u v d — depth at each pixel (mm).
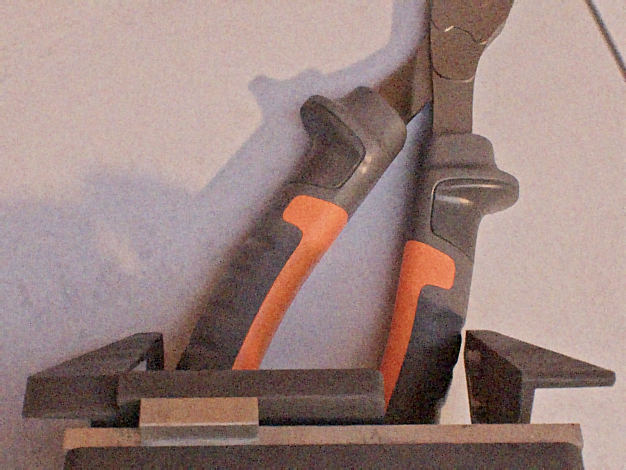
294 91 429
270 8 434
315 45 432
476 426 293
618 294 421
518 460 287
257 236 398
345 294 417
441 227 400
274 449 288
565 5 439
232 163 423
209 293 415
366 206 422
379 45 433
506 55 434
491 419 348
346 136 402
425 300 393
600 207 426
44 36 428
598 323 418
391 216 422
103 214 418
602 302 420
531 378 301
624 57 436
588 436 411
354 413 296
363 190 404
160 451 288
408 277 397
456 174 402
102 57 428
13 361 408
